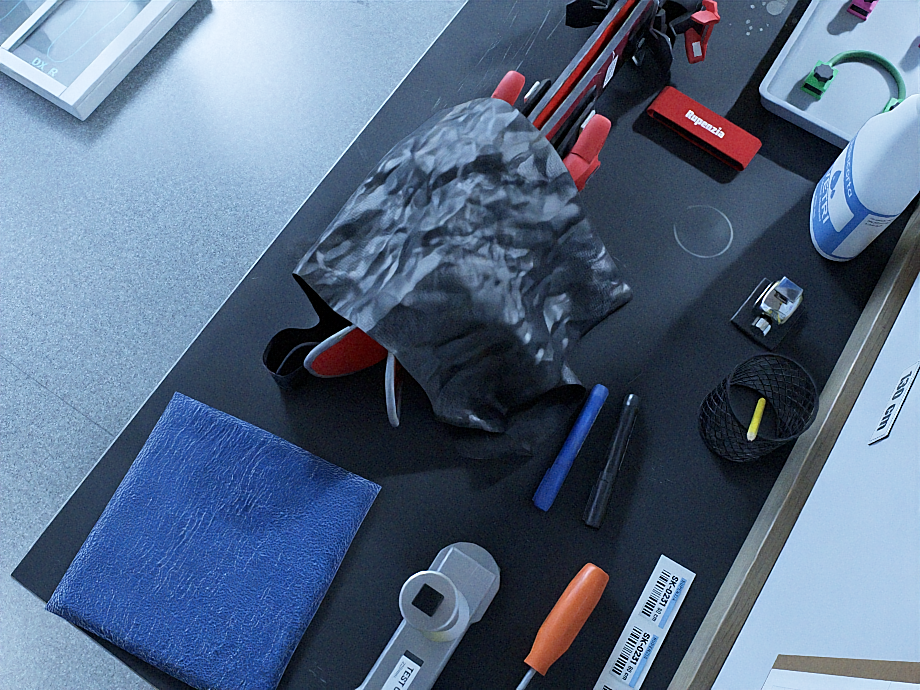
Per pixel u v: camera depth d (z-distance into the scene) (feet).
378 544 2.499
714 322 2.741
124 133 6.433
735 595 2.262
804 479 2.368
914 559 1.417
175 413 2.617
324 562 2.464
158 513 2.512
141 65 6.650
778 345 2.714
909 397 1.908
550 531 2.512
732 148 2.908
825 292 2.778
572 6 2.918
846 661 1.254
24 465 5.551
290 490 2.536
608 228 2.857
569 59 3.096
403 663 2.272
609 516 2.528
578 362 2.694
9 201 6.231
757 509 2.534
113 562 2.462
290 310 2.754
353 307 2.455
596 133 2.647
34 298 5.963
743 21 3.159
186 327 5.888
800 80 3.052
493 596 2.362
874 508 1.724
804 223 2.866
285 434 2.612
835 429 2.418
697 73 3.076
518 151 2.581
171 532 2.493
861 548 1.668
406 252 2.489
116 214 6.193
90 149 6.384
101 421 5.656
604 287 2.688
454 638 2.271
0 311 5.928
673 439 2.608
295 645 2.385
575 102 2.702
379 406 2.644
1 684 5.085
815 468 2.379
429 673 2.265
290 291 2.777
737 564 2.422
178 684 2.364
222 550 2.478
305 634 2.411
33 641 5.172
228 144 6.397
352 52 6.690
